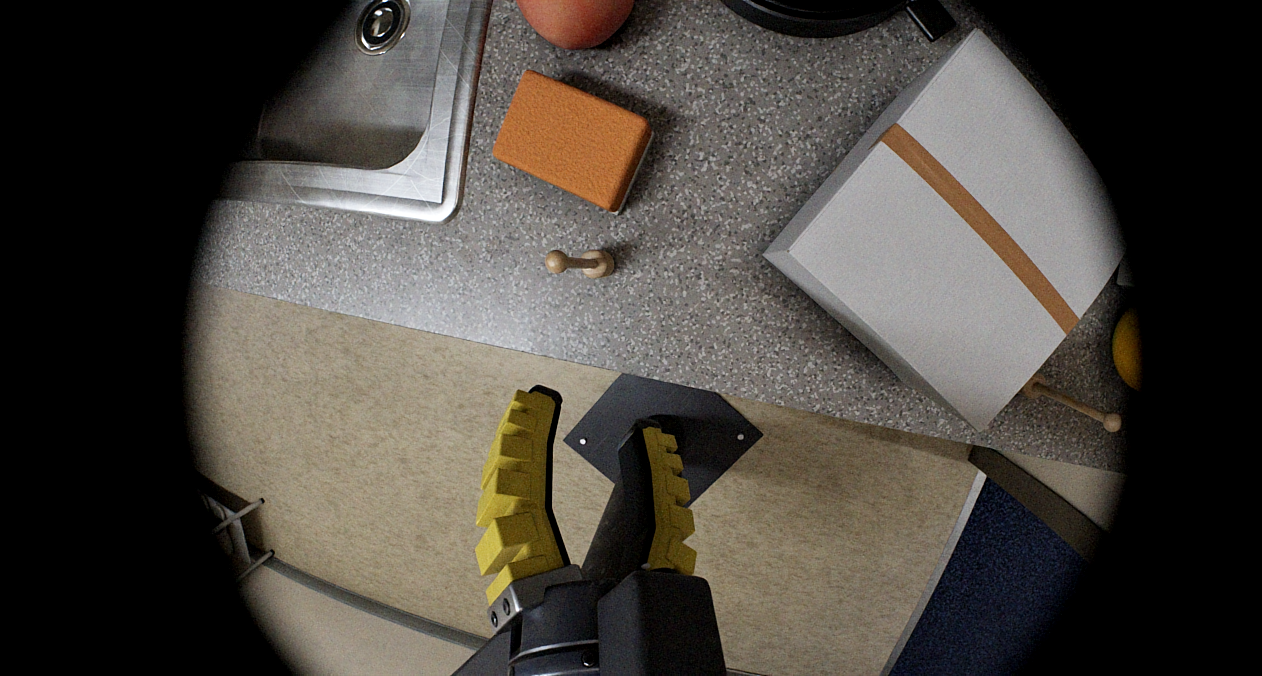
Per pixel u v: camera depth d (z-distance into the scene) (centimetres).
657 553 14.3
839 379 32.3
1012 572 131.2
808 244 20.8
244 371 143.5
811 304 31.2
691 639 8.9
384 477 146.4
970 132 18.6
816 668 147.7
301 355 138.6
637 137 26.4
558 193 31.1
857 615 140.4
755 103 28.4
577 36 24.4
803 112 28.2
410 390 136.9
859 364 31.9
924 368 21.5
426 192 31.8
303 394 142.3
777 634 145.3
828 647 144.8
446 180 31.3
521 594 10.7
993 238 19.6
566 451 136.1
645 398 127.9
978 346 21.0
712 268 31.3
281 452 150.0
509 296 33.3
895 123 19.0
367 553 156.5
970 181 19.2
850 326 27.9
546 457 14.7
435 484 144.5
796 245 20.9
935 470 125.4
